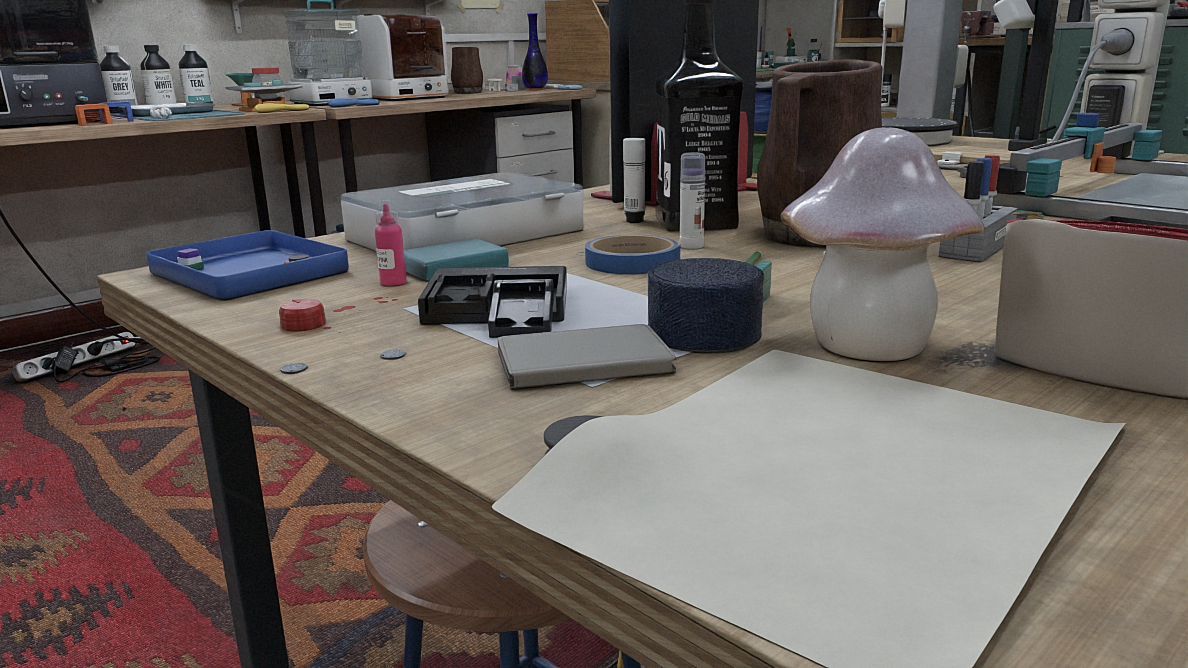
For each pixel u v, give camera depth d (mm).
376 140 3731
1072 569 365
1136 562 369
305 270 812
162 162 3168
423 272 809
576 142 3770
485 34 3972
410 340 655
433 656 1442
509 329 651
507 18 4055
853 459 458
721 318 608
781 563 371
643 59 1078
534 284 693
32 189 2914
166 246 3240
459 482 448
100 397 2522
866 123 871
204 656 1455
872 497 421
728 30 1190
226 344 654
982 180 850
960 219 547
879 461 456
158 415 2394
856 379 563
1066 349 551
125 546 1773
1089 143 1073
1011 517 401
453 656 1441
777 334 651
